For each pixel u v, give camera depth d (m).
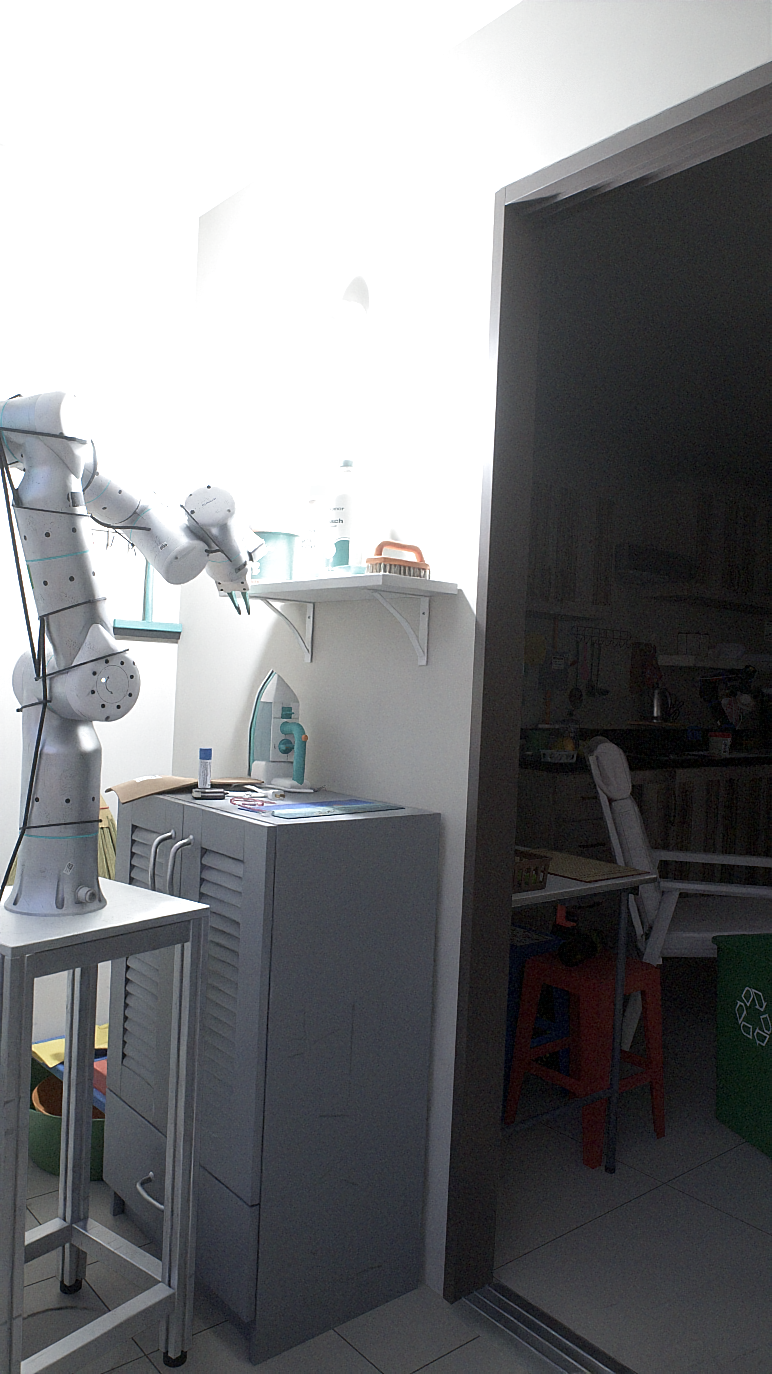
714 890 3.080
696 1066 3.051
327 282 2.250
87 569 1.479
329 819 1.709
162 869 1.905
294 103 2.170
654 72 1.568
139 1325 1.544
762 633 6.096
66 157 2.444
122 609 2.634
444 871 1.880
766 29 1.417
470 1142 1.829
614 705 5.153
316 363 2.271
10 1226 1.360
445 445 1.921
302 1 1.833
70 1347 1.451
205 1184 1.728
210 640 2.602
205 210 2.702
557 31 1.732
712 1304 1.847
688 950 3.144
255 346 2.482
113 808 2.634
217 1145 1.701
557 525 4.335
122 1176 1.983
